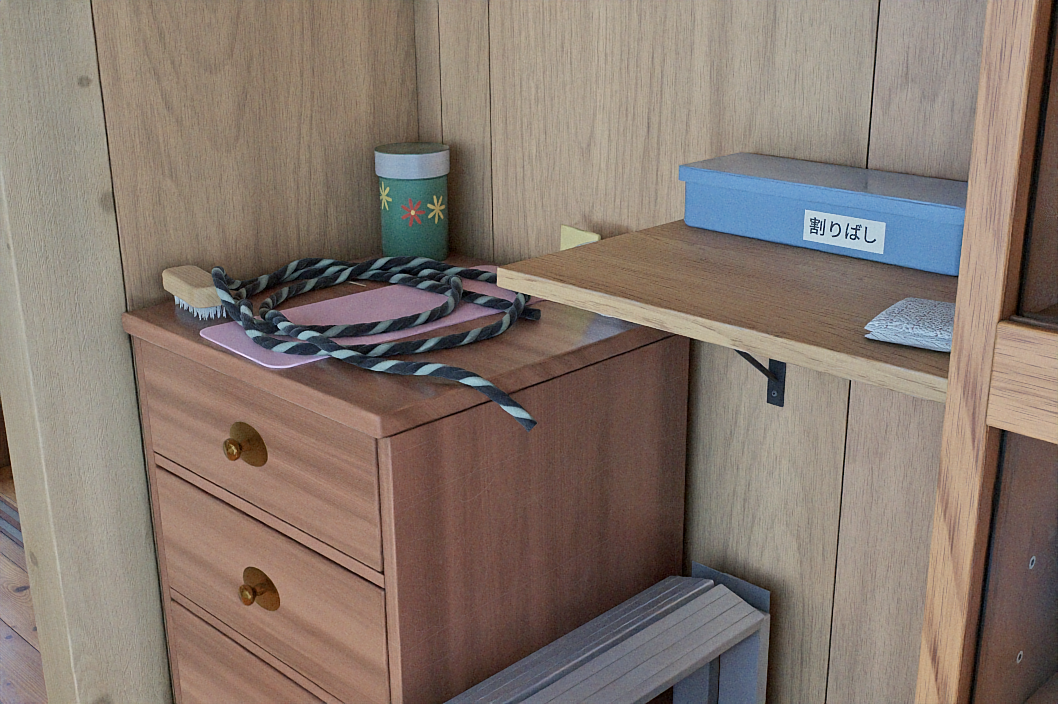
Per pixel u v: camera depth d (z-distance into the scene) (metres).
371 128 1.381
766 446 1.179
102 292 1.195
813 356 0.757
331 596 1.048
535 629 1.115
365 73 1.359
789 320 0.805
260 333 1.072
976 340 0.519
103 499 1.245
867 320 0.803
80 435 1.212
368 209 1.403
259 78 1.266
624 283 0.894
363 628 1.023
